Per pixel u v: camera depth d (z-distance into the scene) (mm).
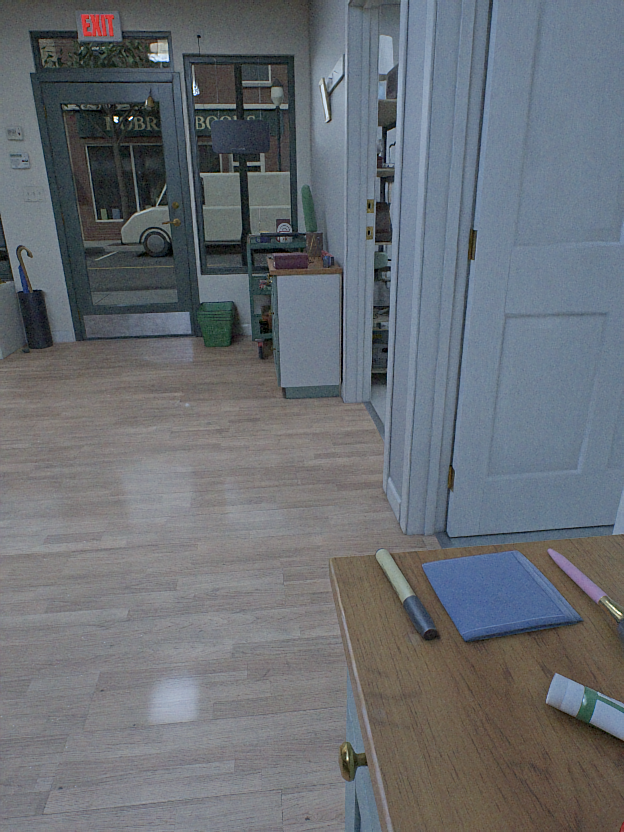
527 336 1772
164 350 4606
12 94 4199
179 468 2597
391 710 449
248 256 4021
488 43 1492
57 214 4537
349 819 737
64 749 1270
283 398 3476
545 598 563
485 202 1598
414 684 473
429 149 1578
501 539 2030
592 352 1822
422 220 1650
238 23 4188
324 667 1489
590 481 2007
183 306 4941
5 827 1109
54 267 4700
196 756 1253
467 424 1863
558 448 1943
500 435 1901
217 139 4481
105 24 4061
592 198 1630
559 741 421
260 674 1469
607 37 1473
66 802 1156
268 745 1277
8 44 4077
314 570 1877
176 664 1504
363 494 2350
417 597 555
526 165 1581
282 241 4056
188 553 1975
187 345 4750
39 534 2097
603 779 392
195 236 4731
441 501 2024
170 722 1336
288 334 3310
